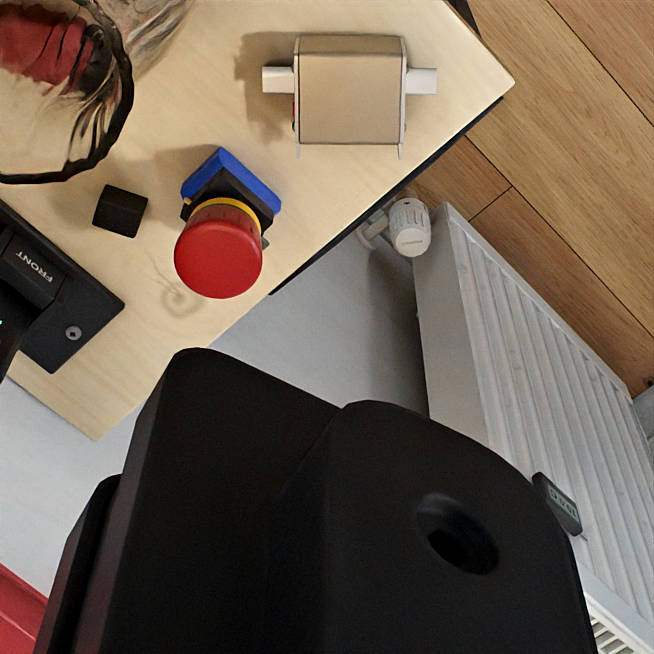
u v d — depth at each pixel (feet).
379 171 1.778
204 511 0.196
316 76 1.596
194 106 1.720
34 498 1.951
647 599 3.183
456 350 3.474
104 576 0.183
